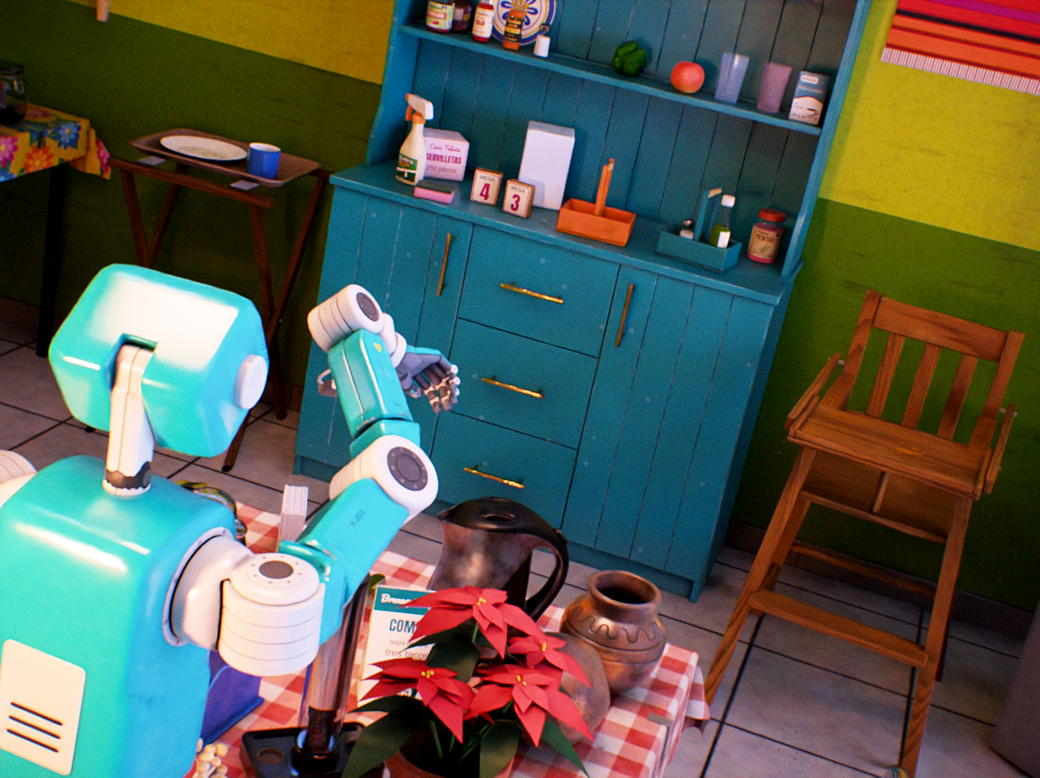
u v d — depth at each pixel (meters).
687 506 3.930
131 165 3.998
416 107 3.953
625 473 3.954
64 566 1.257
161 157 4.067
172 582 1.271
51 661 1.280
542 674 1.690
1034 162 3.853
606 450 3.951
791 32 3.913
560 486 4.021
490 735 1.625
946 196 3.937
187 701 1.355
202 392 1.241
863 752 3.521
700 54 3.996
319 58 4.331
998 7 3.770
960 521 3.307
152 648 1.279
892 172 3.958
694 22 3.977
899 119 3.915
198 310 1.279
